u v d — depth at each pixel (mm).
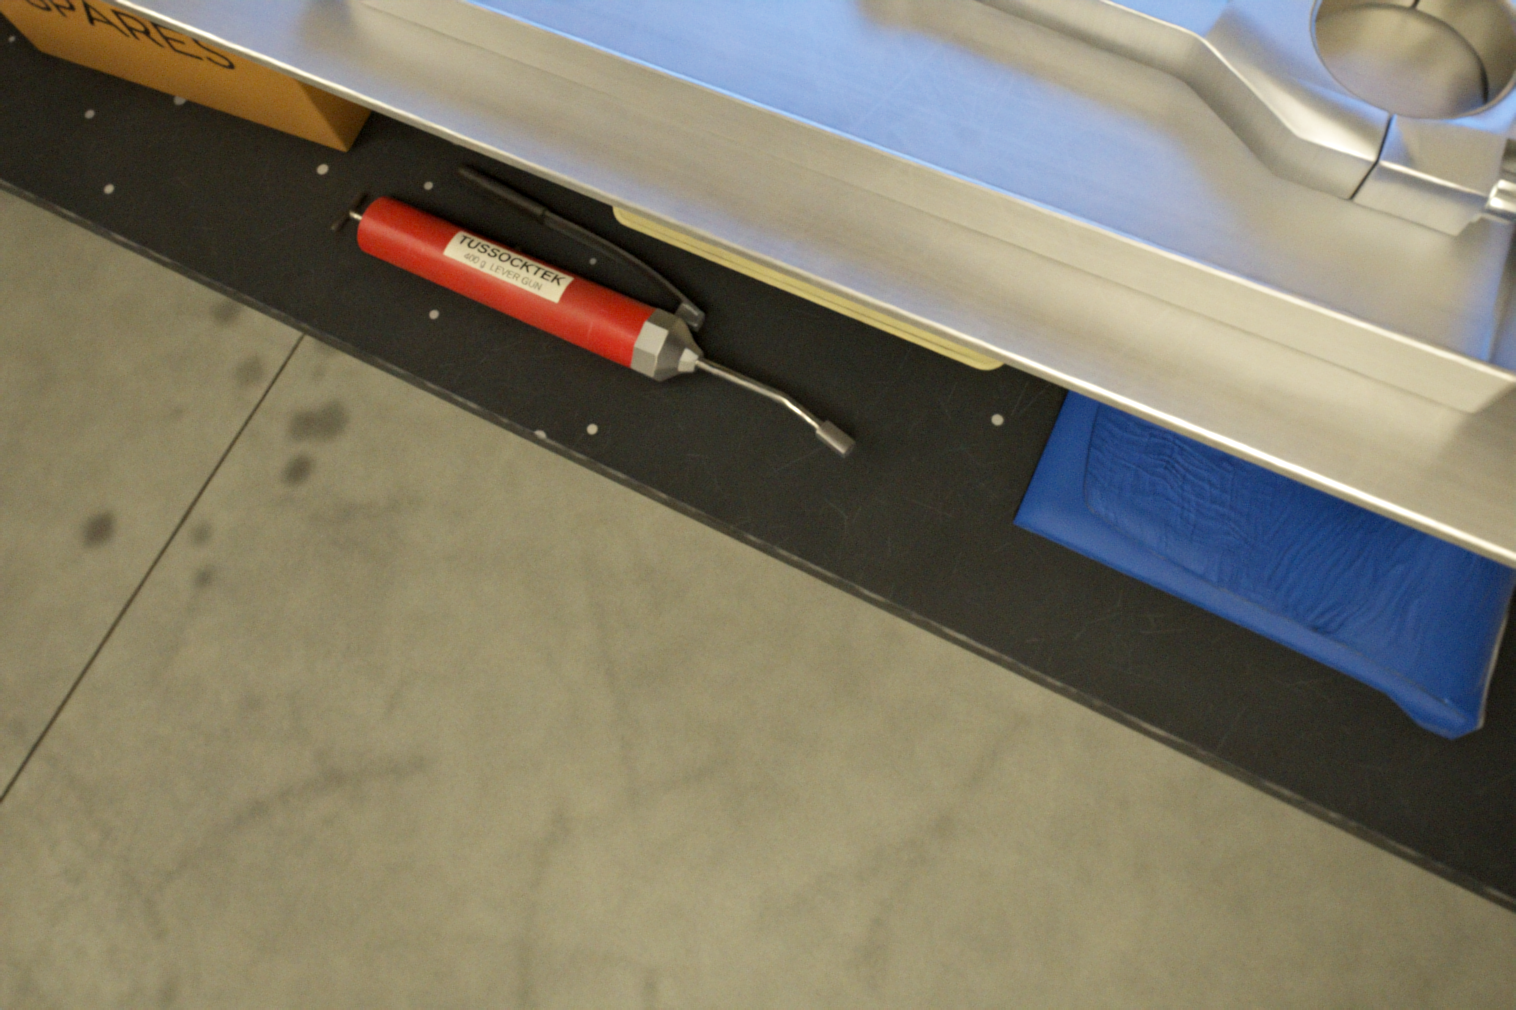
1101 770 1154
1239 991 1066
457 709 1254
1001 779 1162
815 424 1071
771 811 1175
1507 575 945
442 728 1248
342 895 1192
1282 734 953
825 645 1235
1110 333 391
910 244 413
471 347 1187
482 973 1147
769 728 1208
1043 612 1015
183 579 1352
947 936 1112
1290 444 368
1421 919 1071
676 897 1154
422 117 461
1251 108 394
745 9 459
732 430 1117
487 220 1247
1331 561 971
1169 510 1023
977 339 396
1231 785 1135
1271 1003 1059
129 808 1253
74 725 1297
